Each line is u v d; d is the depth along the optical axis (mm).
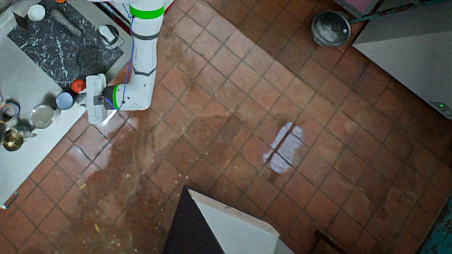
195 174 1804
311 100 1899
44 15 1175
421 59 1602
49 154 1835
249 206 1762
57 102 1084
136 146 1843
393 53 1718
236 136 1852
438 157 1820
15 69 1163
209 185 1789
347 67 1946
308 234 1727
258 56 1966
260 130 1860
